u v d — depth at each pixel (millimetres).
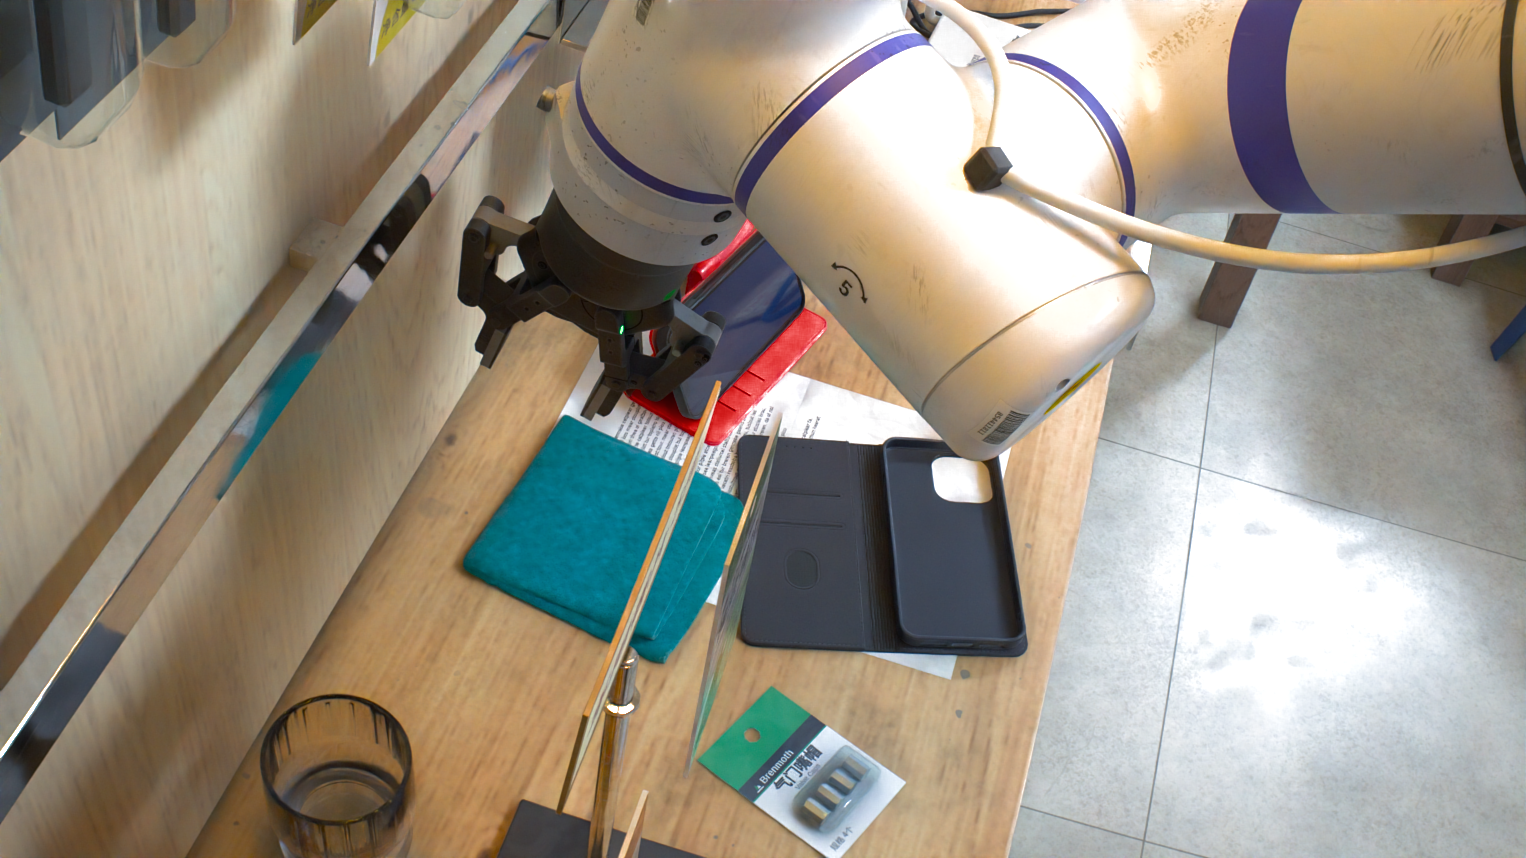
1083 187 612
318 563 874
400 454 968
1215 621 1964
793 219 607
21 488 540
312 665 911
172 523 583
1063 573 1034
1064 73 637
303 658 914
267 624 819
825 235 598
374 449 917
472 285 812
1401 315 2464
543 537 996
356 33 727
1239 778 1784
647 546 1001
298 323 664
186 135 596
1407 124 562
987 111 611
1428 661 1940
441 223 923
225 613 759
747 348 1131
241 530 753
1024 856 1683
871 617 988
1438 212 589
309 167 718
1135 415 2232
